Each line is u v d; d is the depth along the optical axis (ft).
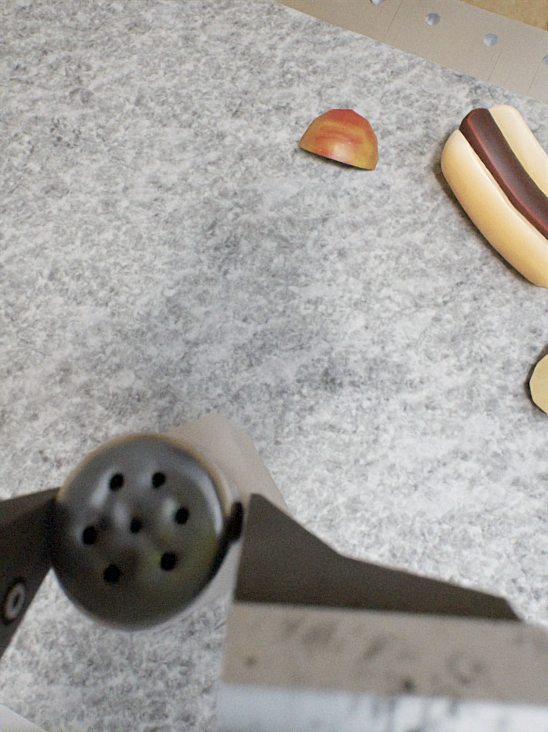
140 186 1.210
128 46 1.297
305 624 0.174
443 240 1.158
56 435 1.086
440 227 1.166
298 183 1.200
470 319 1.116
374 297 1.133
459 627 0.178
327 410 1.081
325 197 1.191
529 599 0.991
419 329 1.114
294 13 1.305
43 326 1.140
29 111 1.263
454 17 1.293
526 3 1.237
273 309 1.134
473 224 1.165
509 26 1.282
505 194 1.062
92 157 1.231
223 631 0.993
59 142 1.242
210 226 1.183
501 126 1.069
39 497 0.332
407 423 1.070
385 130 1.224
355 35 1.285
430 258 1.150
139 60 1.287
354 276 1.146
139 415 1.090
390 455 1.057
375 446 1.062
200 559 0.307
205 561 0.306
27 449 1.081
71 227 1.192
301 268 1.153
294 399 1.088
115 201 1.204
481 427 1.064
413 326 1.116
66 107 1.263
